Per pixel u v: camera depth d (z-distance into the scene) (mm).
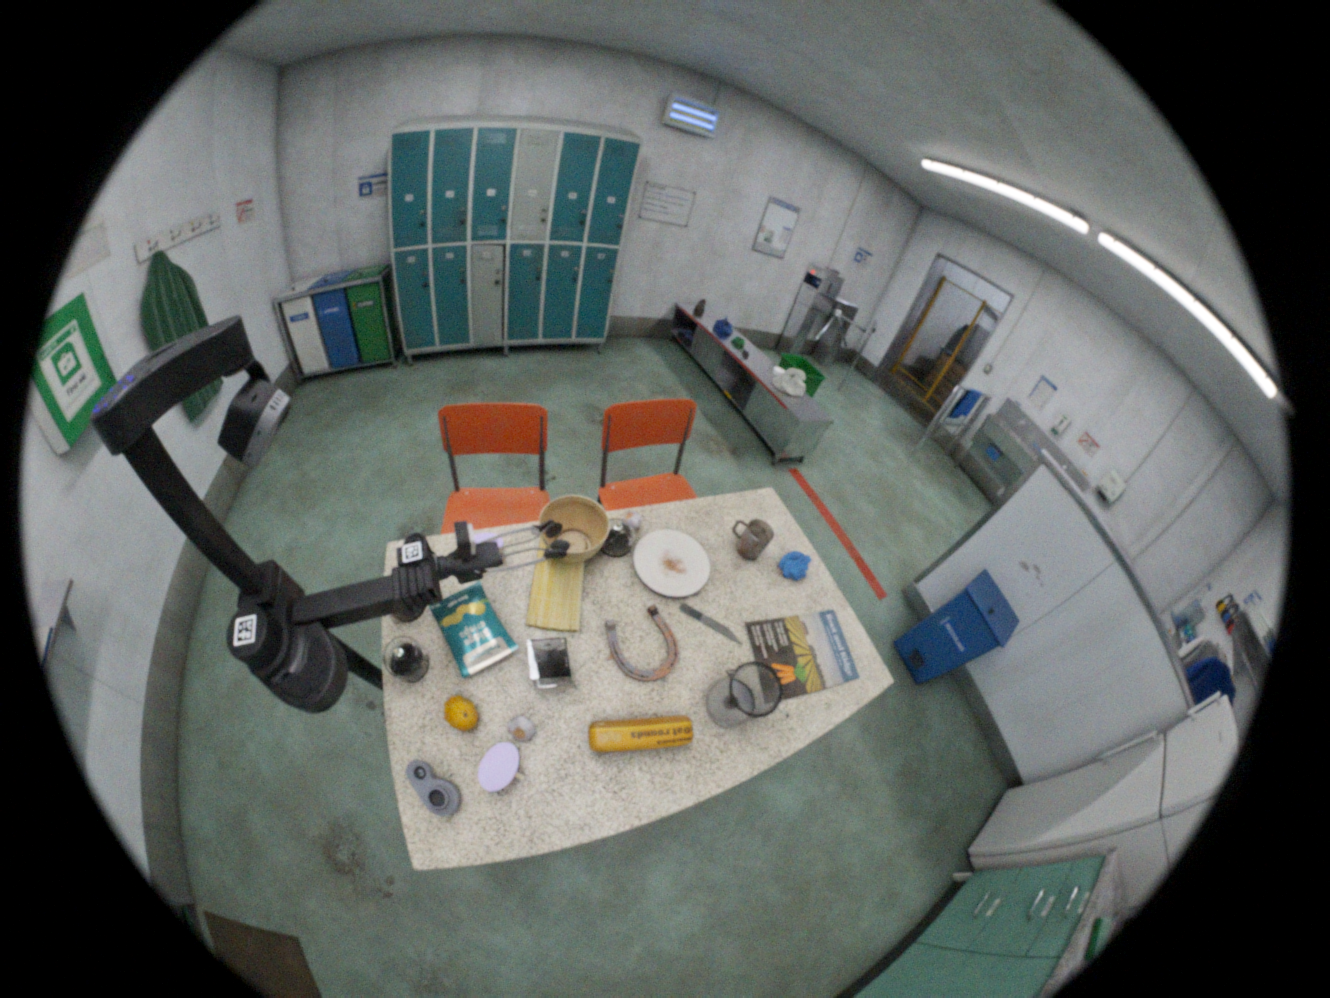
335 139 1109
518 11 753
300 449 1693
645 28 1025
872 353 4610
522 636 703
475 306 2395
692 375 3276
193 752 440
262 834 428
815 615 886
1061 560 1030
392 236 1702
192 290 644
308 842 520
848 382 4346
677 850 917
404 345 2365
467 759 504
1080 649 877
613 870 830
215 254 767
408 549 472
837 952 573
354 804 716
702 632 802
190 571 834
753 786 1127
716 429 2724
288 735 761
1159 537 1238
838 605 928
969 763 1202
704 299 3423
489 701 593
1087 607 875
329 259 1800
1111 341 1504
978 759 1215
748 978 522
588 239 2332
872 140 1884
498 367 2732
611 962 557
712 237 3002
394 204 1542
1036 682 1084
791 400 2398
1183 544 949
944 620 1394
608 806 508
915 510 2664
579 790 519
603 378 2901
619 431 1296
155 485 139
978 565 1492
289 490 1482
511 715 587
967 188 1715
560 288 2574
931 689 1526
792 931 674
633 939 639
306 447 1718
